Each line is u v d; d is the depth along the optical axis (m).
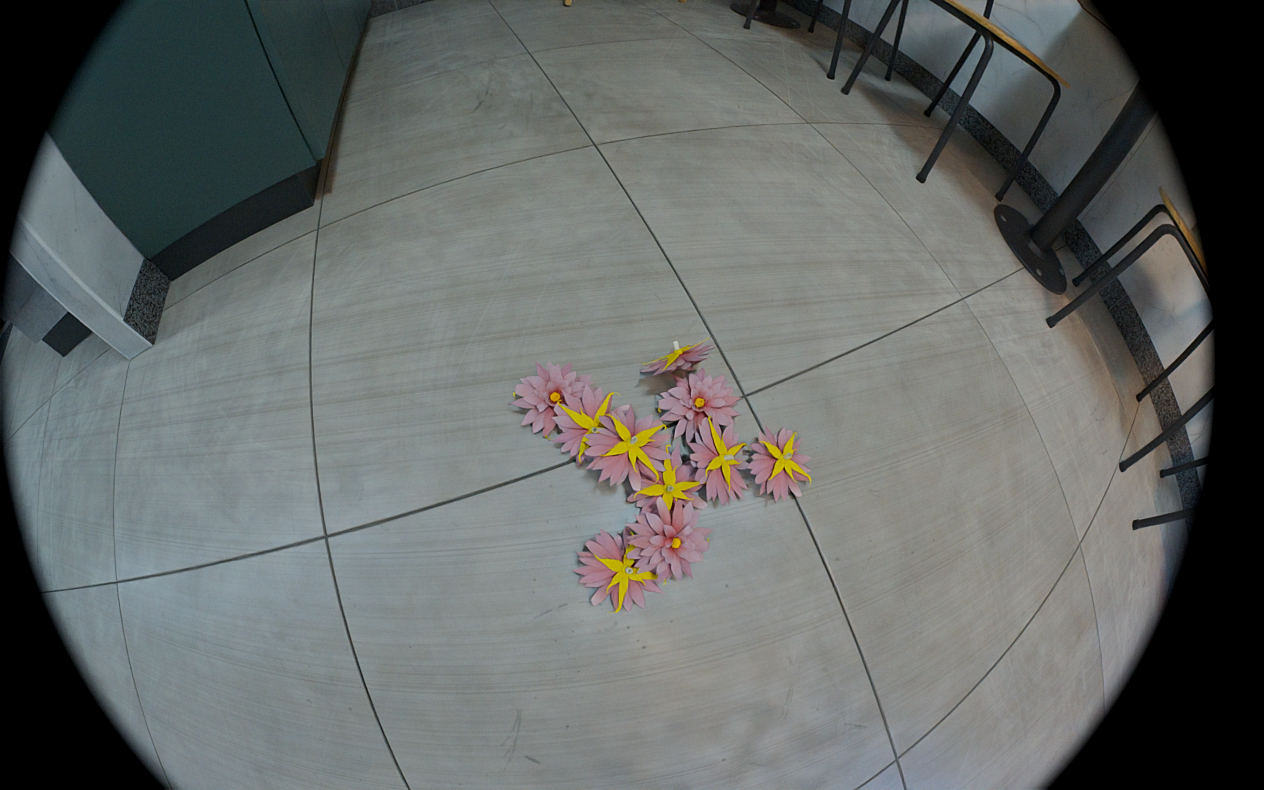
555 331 0.557
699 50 1.028
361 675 0.349
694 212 0.670
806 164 0.764
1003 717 0.283
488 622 0.392
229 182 0.528
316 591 0.387
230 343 0.535
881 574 0.415
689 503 0.432
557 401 0.491
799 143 0.802
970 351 0.570
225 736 0.258
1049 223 0.640
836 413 0.514
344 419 0.489
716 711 0.350
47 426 0.405
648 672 0.373
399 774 0.292
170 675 0.276
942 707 0.318
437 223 0.647
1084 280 0.723
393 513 0.440
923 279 0.637
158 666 0.275
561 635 0.390
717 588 0.416
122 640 0.270
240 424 0.474
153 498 0.401
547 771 0.314
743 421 0.506
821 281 0.615
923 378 0.542
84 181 0.293
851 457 0.486
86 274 0.336
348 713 0.321
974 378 0.545
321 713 0.314
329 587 0.391
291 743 0.283
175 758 0.199
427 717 0.333
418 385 0.515
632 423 0.463
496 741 0.328
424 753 0.311
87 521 0.345
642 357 0.543
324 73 0.623
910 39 1.040
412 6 1.364
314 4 0.540
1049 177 0.772
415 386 0.514
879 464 0.481
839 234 0.670
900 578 0.411
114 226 0.409
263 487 0.437
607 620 0.399
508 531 0.440
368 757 0.296
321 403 0.497
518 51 0.990
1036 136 0.603
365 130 0.803
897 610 0.392
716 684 0.365
